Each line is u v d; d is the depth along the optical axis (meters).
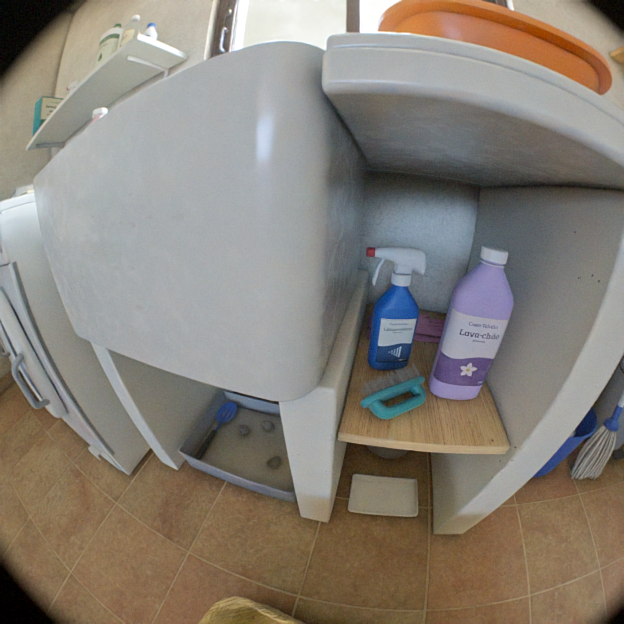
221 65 0.109
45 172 0.174
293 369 0.242
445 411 0.387
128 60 0.333
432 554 0.434
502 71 0.080
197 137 0.141
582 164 0.121
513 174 0.270
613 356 0.183
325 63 0.104
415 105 0.124
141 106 0.128
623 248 0.134
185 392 0.675
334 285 0.288
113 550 0.324
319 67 0.120
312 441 0.347
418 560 0.425
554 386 0.239
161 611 0.230
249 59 0.106
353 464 0.711
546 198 0.266
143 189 0.169
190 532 0.455
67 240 0.225
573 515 0.401
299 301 0.209
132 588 0.253
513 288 0.385
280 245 0.179
